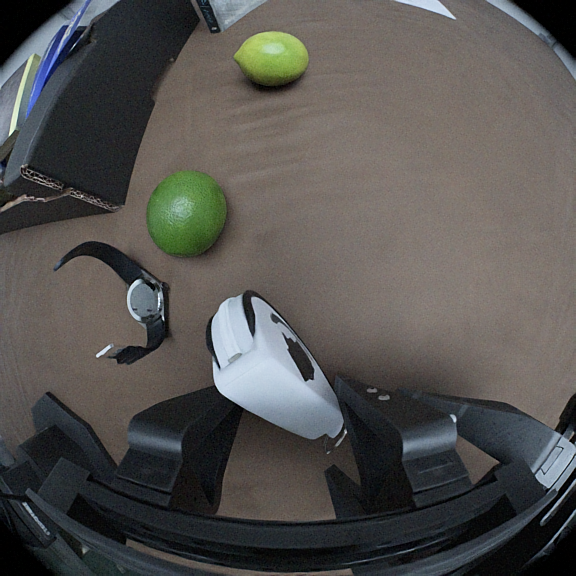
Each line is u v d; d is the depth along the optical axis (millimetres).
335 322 174
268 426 178
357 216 171
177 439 61
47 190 108
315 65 172
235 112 178
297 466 177
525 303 159
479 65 154
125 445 191
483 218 162
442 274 167
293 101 174
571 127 137
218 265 180
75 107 95
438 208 166
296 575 179
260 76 148
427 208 167
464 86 159
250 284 178
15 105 70
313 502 176
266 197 176
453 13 149
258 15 175
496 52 147
